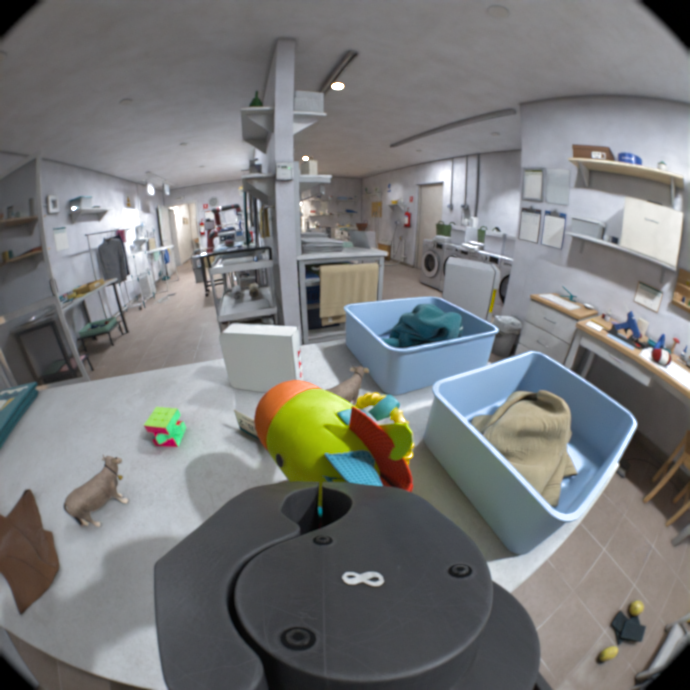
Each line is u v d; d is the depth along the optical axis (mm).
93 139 1418
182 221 8123
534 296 1589
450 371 597
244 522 52
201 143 2826
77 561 164
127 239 3839
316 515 98
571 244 1506
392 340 670
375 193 6603
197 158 3538
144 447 401
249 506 62
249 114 1221
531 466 313
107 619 112
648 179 656
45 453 311
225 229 3613
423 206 5315
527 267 2009
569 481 307
